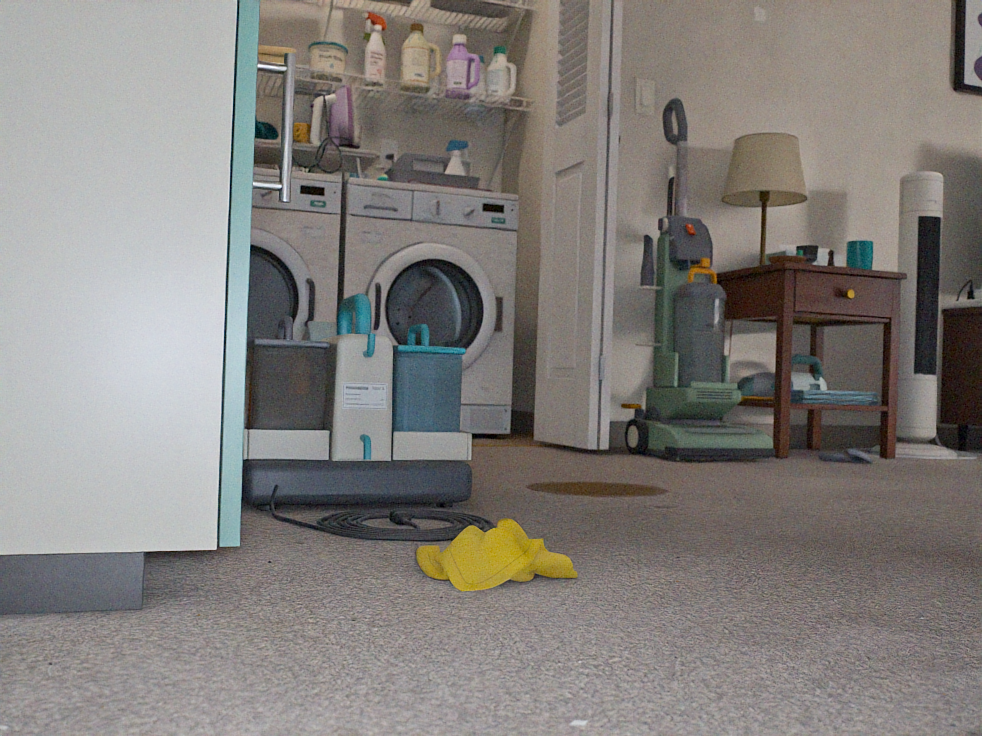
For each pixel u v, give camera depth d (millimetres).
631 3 3040
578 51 2818
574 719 573
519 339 3749
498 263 3226
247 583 909
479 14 3815
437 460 1487
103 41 781
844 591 963
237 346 822
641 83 3048
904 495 1881
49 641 693
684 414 2693
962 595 960
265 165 3586
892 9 3403
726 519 1461
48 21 767
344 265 3051
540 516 1428
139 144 792
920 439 3098
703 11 3132
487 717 572
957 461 2880
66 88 772
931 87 3467
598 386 2670
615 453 2752
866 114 3365
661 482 1982
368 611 819
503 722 564
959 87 3477
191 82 806
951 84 3500
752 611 865
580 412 2710
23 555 764
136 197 791
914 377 3091
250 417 2951
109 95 783
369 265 3074
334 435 1426
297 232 2994
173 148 801
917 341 3123
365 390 1436
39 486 767
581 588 940
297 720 555
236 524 823
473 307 3236
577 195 2782
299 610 814
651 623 811
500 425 3234
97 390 782
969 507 1713
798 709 603
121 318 788
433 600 868
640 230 3057
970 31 3500
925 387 3083
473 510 1468
